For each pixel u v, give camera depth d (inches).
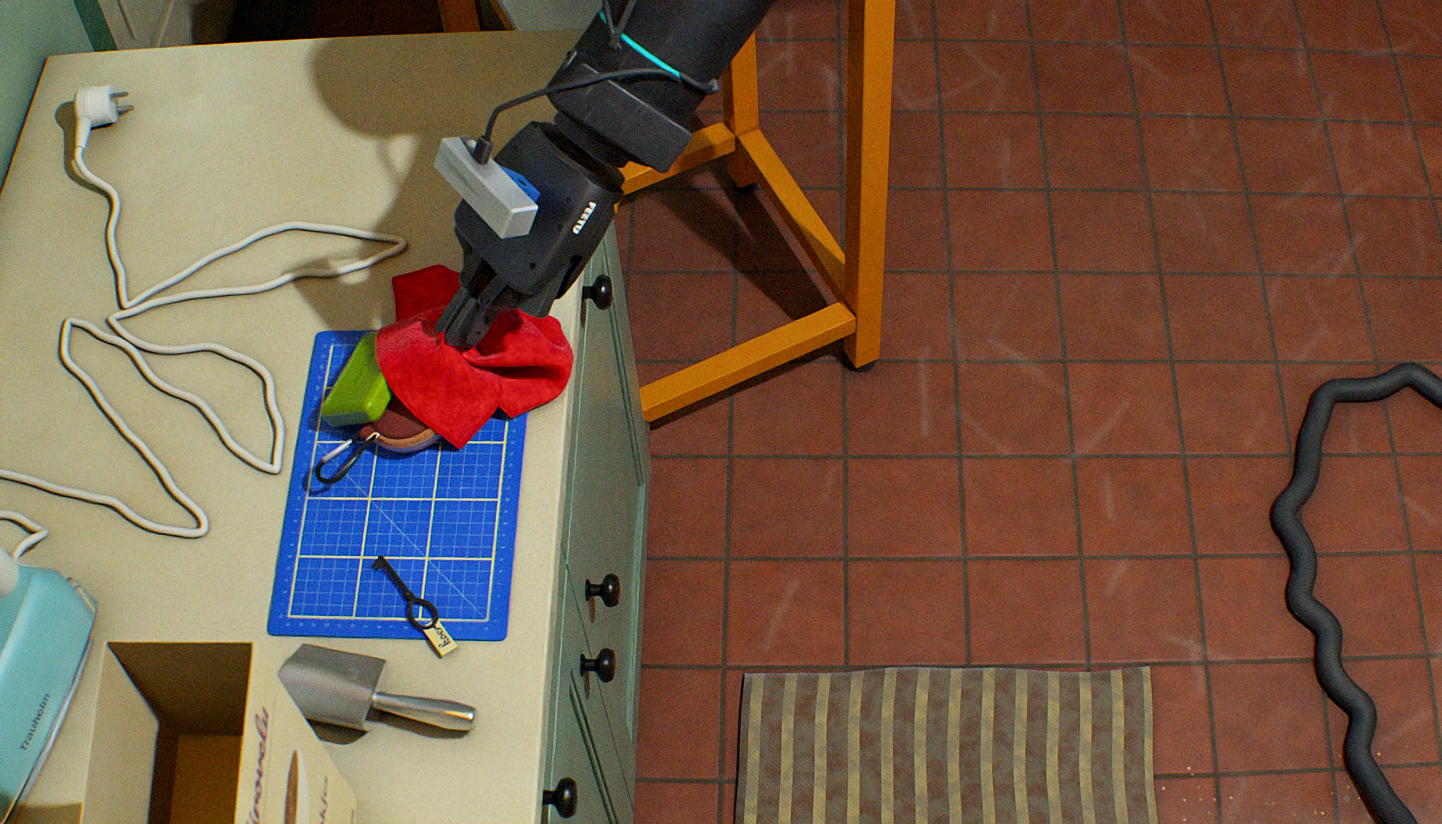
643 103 47.76
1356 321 95.85
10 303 57.25
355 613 50.62
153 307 56.81
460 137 49.39
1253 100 104.69
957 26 108.40
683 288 98.34
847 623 87.29
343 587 51.08
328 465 53.30
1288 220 99.72
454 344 52.30
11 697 46.80
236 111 61.38
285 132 60.72
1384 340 95.12
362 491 52.78
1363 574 87.54
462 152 48.82
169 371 55.49
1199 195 100.83
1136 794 81.51
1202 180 101.42
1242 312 96.38
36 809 47.55
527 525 52.13
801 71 106.70
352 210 58.69
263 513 52.60
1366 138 102.96
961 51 107.25
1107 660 85.69
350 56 62.54
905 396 94.16
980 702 84.19
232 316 56.55
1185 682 84.87
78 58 63.35
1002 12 108.98
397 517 52.27
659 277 98.80
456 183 48.94
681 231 100.46
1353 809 80.85
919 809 81.71
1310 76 105.71
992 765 82.73
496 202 47.87
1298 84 105.36
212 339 56.09
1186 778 82.22
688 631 87.34
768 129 104.30
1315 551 88.37
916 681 84.94
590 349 64.67
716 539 90.01
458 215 51.59
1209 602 87.11
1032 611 87.26
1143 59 106.62
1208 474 91.01
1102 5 109.17
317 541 51.92
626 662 79.49
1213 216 99.99
